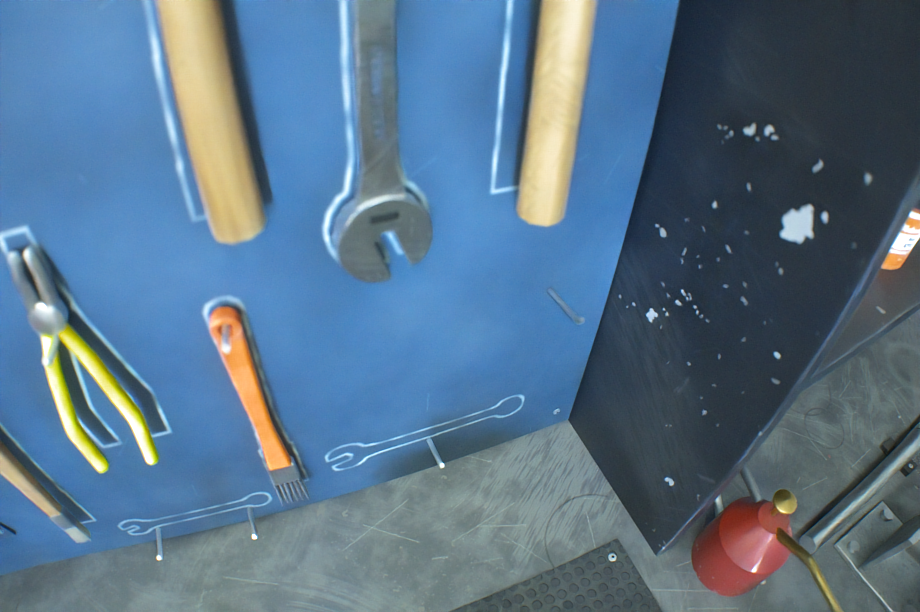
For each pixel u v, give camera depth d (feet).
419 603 1.305
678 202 1.065
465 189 0.979
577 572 1.374
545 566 1.400
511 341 1.339
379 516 1.504
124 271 0.792
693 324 1.105
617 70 0.933
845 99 0.633
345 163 0.847
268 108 0.735
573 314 1.183
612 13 0.848
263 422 1.085
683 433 1.206
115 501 1.140
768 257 0.867
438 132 0.879
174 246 0.807
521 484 1.608
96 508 1.129
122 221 0.738
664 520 1.340
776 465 1.642
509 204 1.045
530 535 1.476
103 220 0.721
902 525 1.381
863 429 1.738
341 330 1.082
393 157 0.828
